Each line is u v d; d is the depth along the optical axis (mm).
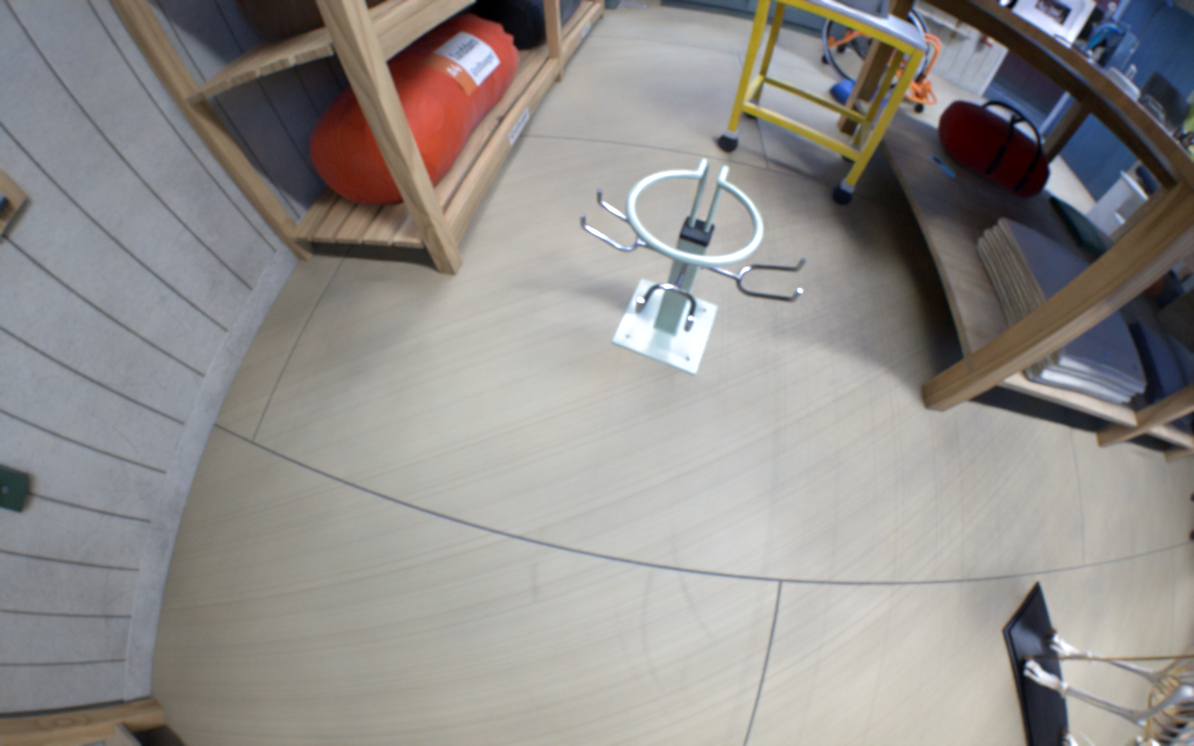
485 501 714
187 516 689
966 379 603
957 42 1594
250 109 687
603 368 827
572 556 664
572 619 612
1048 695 307
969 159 852
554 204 1059
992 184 898
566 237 998
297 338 905
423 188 712
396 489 728
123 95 351
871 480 679
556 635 600
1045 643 386
